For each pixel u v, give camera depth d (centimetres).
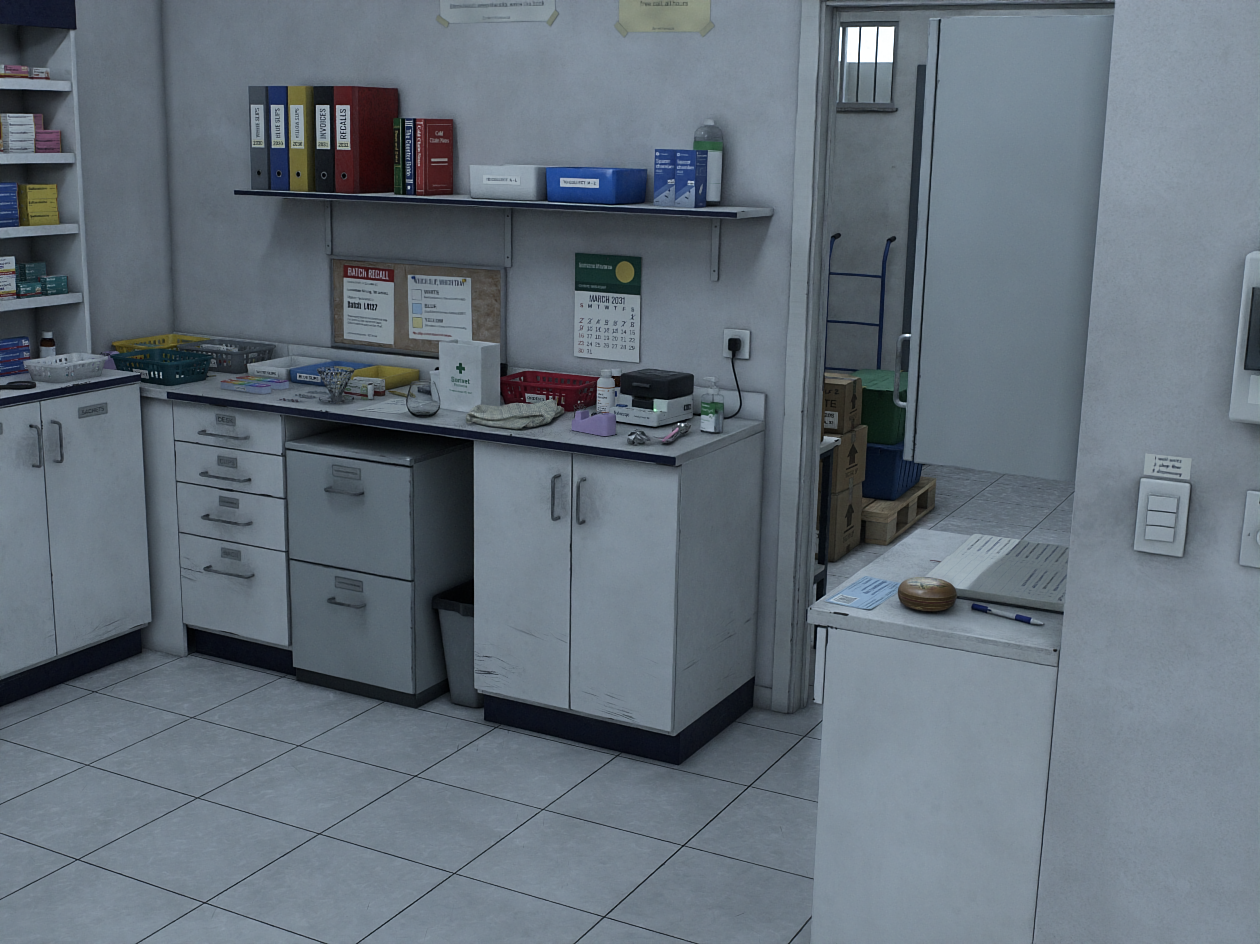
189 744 430.7
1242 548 233.3
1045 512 720.3
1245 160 223.5
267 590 477.6
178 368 507.7
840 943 281.5
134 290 534.6
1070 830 255.8
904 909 273.9
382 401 467.0
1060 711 252.8
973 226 248.1
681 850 373.4
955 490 761.6
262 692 471.6
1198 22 223.0
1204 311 230.2
